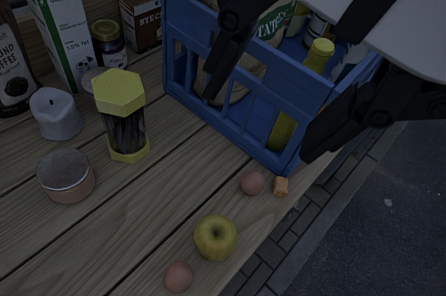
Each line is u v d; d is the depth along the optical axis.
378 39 0.110
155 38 0.746
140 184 0.554
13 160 0.553
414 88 0.124
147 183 0.556
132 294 0.454
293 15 0.774
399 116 0.140
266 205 0.559
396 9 0.101
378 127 0.142
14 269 0.464
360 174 1.636
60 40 0.549
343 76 0.738
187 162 0.591
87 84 0.593
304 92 0.438
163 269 0.478
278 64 0.436
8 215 0.499
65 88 0.660
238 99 0.666
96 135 0.603
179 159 0.593
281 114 0.536
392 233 1.465
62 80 0.653
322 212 1.485
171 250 0.495
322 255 1.366
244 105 0.676
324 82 0.407
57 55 0.569
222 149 0.617
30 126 0.597
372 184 1.608
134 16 0.662
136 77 0.479
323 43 0.451
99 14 0.685
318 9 0.111
